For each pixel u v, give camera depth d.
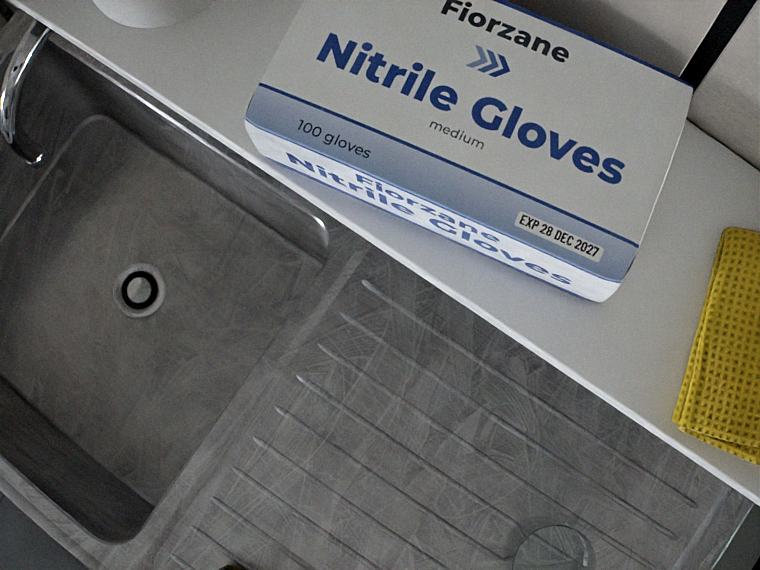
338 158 0.443
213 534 1.005
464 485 1.004
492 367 1.025
